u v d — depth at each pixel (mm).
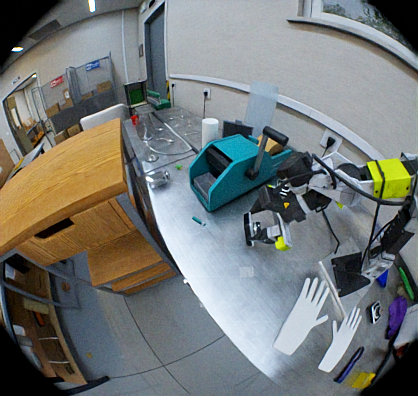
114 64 1761
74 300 686
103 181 269
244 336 232
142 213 510
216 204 437
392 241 152
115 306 769
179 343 666
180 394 347
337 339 176
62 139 1740
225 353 631
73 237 273
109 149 355
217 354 625
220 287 313
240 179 423
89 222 281
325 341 186
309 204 250
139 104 2471
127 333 647
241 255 369
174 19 727
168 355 589
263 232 297
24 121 1897
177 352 615
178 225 419
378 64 132
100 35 1076
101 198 267
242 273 337
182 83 1205
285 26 308
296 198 267
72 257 937
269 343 215
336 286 280
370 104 256
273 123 683
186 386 412
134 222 376
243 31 467
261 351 202
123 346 563
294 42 342
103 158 326
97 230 311
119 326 669
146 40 1420
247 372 510
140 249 667
